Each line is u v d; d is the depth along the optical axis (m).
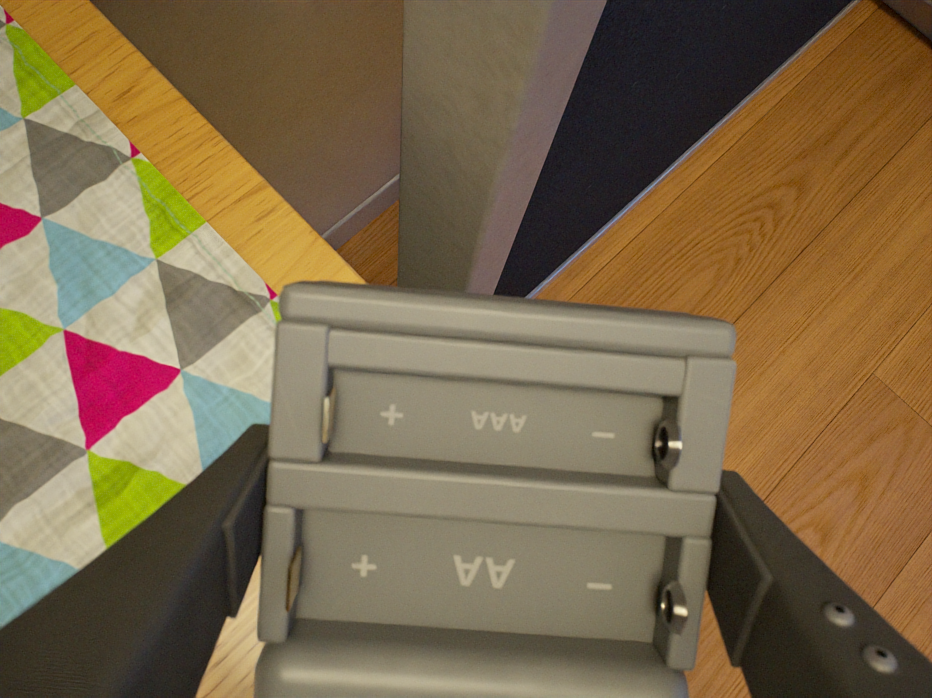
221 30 0.590
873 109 1.285
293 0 0.627
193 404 0.237
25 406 0.232
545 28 0.173
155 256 0.250
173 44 0.563
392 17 0.760
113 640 0.065
